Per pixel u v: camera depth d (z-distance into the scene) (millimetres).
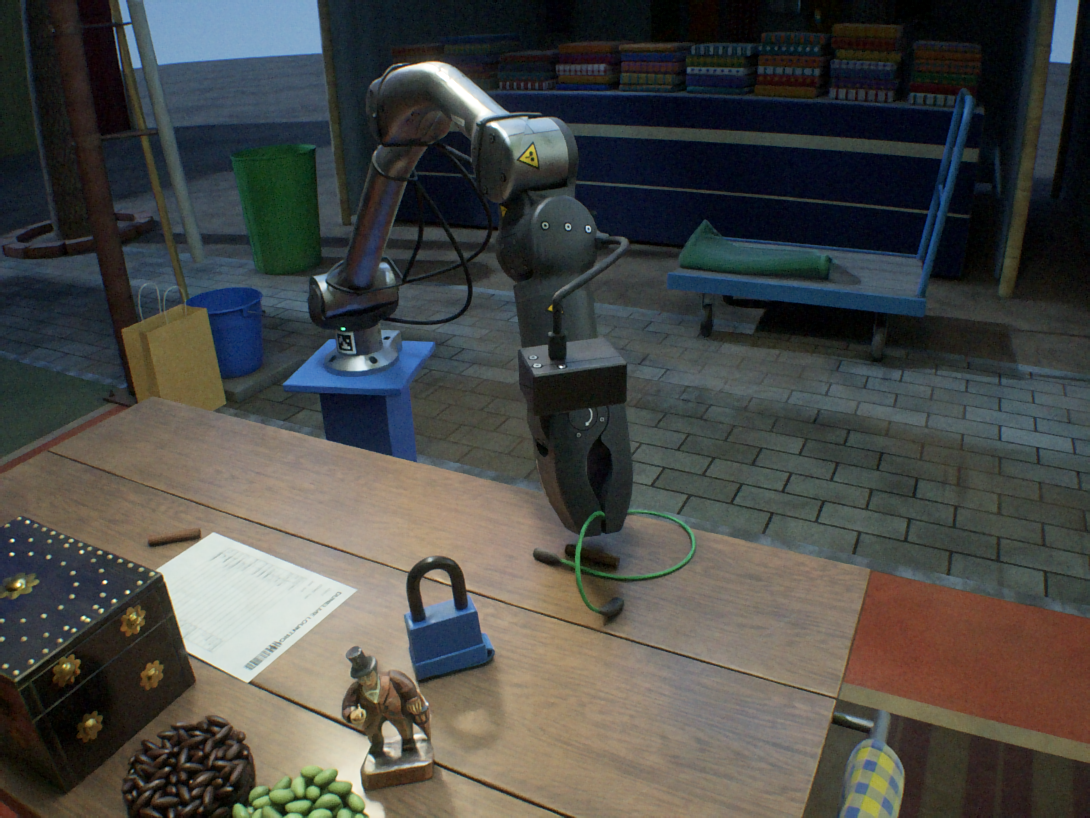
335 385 1128
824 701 560
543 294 681
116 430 977
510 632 640
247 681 596
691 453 2414
